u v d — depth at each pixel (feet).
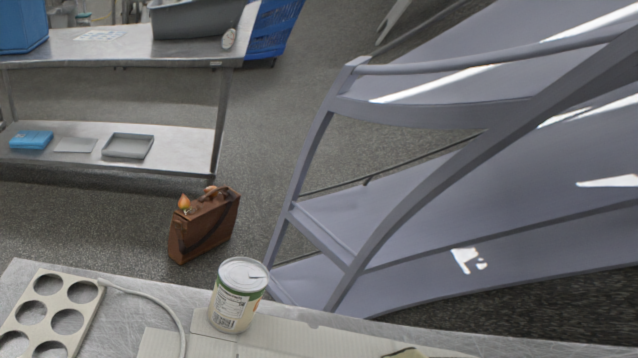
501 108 2.695
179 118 10.409
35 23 6.426
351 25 12.832
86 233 7.381
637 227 5.176
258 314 2.084
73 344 2.025
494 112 2.709
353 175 7.768
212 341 2.002
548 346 1.832
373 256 3.455
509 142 2.740
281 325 2.018
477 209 3.960
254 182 7.929
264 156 8.628
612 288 5.385
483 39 3.204
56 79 13.969
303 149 3.766
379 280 5.056
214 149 6.443
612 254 4.974
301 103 10.377
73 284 2.412
